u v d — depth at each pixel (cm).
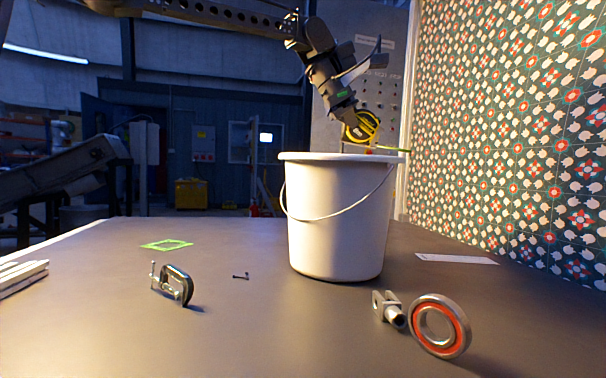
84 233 109.1
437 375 42.3
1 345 48.8
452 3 129.9
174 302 59.5
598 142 79.4
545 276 85.3
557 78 88.3
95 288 65.1
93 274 72.5
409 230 135.1
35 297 62.0
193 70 952.8
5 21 53.6
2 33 53.5
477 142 112.6
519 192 96.0
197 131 681.4
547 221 88.2
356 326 53.2
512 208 98.1
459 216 120.4
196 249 94.0
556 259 86.3
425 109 144.3
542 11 94.7
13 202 297.4
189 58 948.1
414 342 49.4
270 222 139.2
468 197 116.1
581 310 67.5
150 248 93.4
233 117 710.6
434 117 137.5
